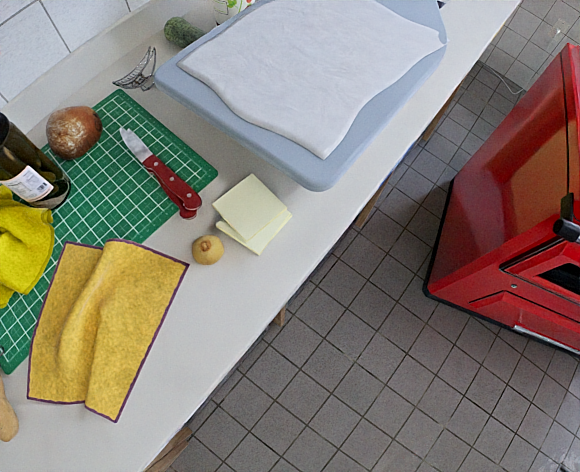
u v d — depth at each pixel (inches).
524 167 32.38
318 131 17.97
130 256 17.98
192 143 21.09
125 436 14.70
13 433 13.21
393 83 19.73
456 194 53.53
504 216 33.47
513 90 71.30
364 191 20.22
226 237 18.82
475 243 38.66
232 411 45.06
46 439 14.24
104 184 19.68
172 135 21.15
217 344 16.68
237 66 19.70
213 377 16.06
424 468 42.57
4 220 17.05
